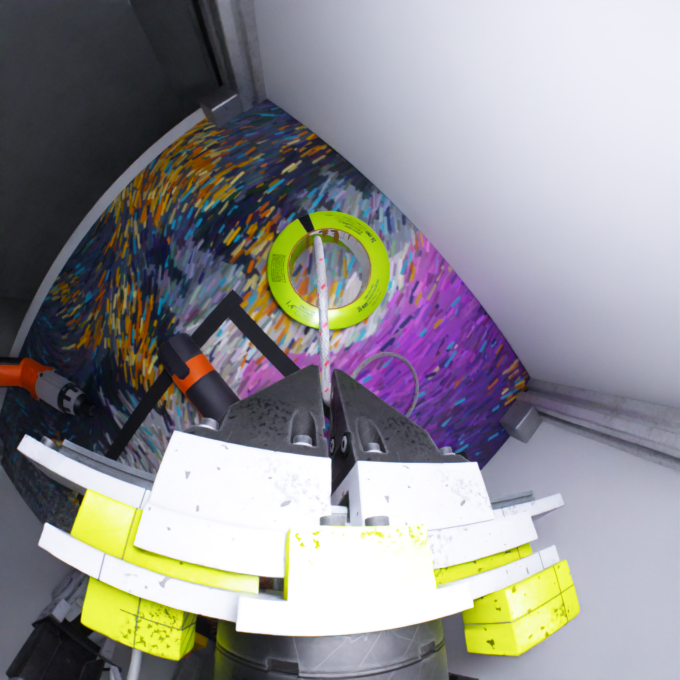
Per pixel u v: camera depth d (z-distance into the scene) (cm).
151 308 24.9
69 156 49.7
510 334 28.6
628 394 15.7
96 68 31.0
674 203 5.2
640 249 8.8
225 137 25.2
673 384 10.1
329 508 5.4
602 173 8.2
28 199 44.6
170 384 25.4
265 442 6.6
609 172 7.7
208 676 17.8
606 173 7.9
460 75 10.0
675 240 6.2
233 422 7.0
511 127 10.8
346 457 7.9
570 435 22.6
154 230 24.6
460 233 23.2
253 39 15.3
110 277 24.0
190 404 25.8
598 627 5.4
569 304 17.3
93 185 70.1
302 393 9.7
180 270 25.3
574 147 8.5
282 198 26.4
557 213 12.9
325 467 6.2
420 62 10.8
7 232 42.8
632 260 9.7
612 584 7.5
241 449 5.9
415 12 7.4
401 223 28.1
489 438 30.4
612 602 6.2
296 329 27.0
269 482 5.5
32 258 62.3
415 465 6.9
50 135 36.1
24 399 21.7
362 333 27.9
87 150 55.0
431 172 19.6
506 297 24.5
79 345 23.5
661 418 11.3
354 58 13.4
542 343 24.1
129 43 31.9
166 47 36.6
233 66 17.4
